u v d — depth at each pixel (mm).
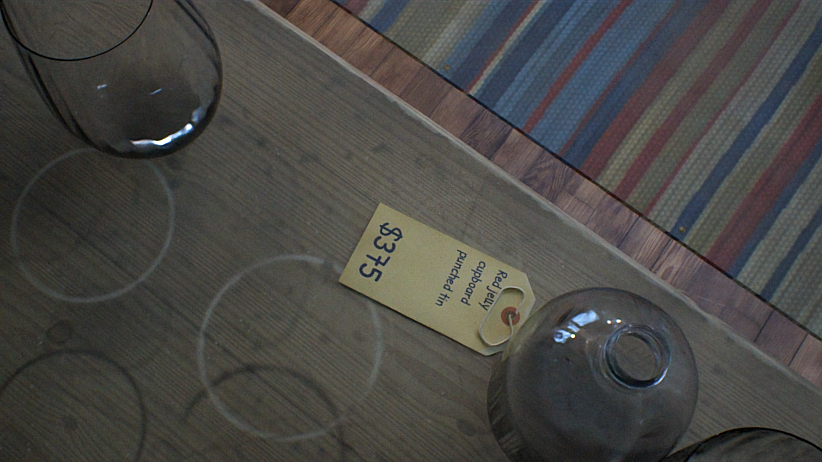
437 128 462
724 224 1383
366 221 445
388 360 423
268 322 428
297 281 435
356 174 453
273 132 460
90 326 427
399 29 1486
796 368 1318
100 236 441
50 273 435
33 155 455
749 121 1438
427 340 426
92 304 431
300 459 409
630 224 1386
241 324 428
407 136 460
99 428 412
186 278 435
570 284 436
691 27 1492
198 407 416
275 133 460
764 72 1467
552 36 1485
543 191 1403
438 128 462
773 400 419
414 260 438
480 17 1495
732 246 1372
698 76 1463
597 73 1464
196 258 438
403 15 1495
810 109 1446
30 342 425
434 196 449
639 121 1437
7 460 407
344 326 428
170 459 408
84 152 456
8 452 408
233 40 477
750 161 1416
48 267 436
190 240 441
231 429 412
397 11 1497
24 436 411
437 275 436
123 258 438
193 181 451
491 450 410
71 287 433
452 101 1451
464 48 1476
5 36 476
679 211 1389
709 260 1364
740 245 1372
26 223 443
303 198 449
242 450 410
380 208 445
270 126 461
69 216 445
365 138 459
